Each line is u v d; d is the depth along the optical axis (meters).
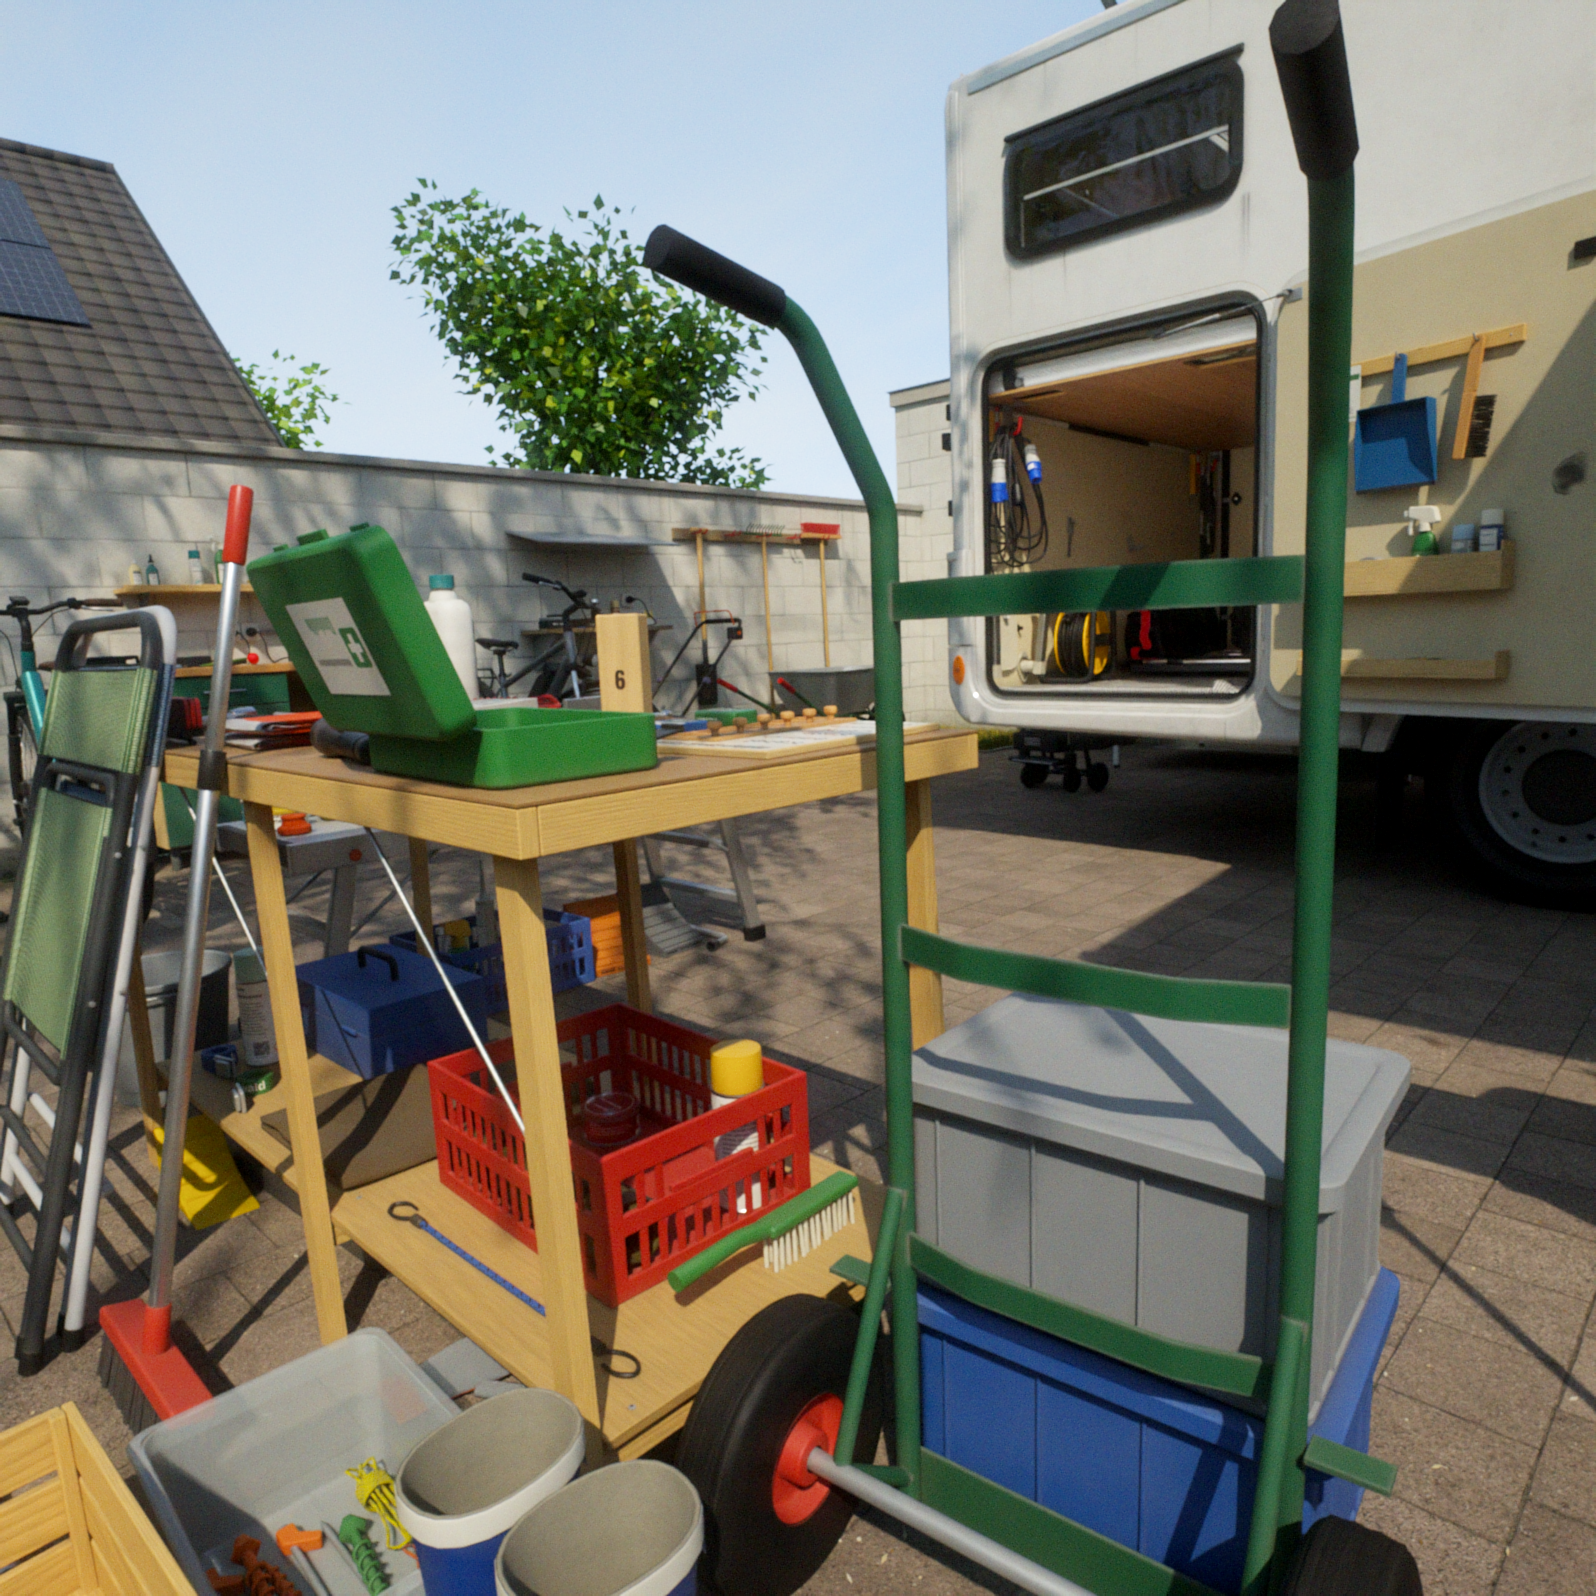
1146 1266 0.904
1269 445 3.250
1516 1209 1.557
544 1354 1.063
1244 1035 1.087
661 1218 1.167
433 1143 1.498
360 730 0.965
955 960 0.899
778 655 7.586
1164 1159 0.860
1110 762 6.693
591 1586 0.746
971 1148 1.000
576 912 2.943
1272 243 3.203
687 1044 1.467
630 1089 1.591
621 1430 0.955
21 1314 1.447
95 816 1.433
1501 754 3.143
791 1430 0.978
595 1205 1.121
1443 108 2.853
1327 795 0.722
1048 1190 0.954
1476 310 2.681
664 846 4.580
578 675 4.807
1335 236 0.606
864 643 8.243
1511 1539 1.002
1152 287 3.474
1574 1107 1.864
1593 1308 1.327
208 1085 1.765
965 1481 1.025
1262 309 3.278
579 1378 0.924
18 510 4.354
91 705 1.513
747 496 7.217
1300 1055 0.755
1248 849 4.050
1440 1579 0.963
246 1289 1.491
